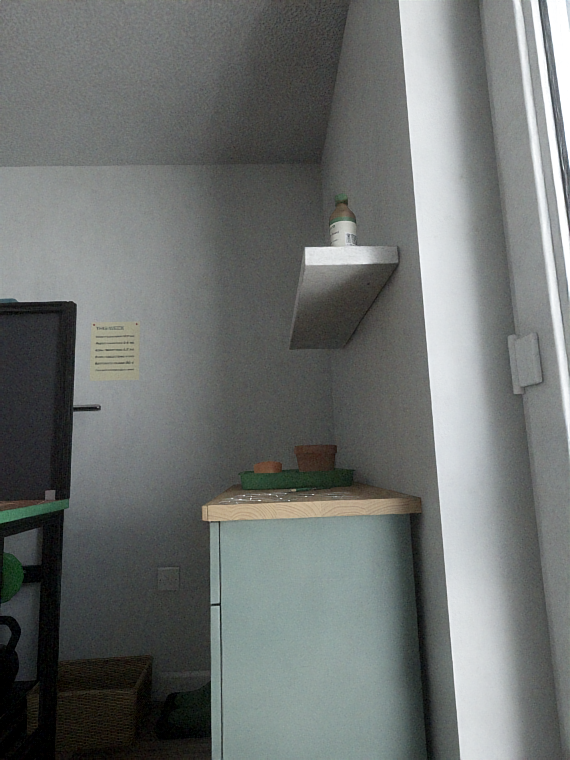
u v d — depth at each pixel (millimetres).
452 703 807
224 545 932
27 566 1955
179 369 2174
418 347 934
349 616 919
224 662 899
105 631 1991
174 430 2130
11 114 1962
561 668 742
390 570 935
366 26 1301
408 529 949
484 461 855
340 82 1736
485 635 809
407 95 965
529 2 812
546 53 790
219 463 2114
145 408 2141
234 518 921
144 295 2223
